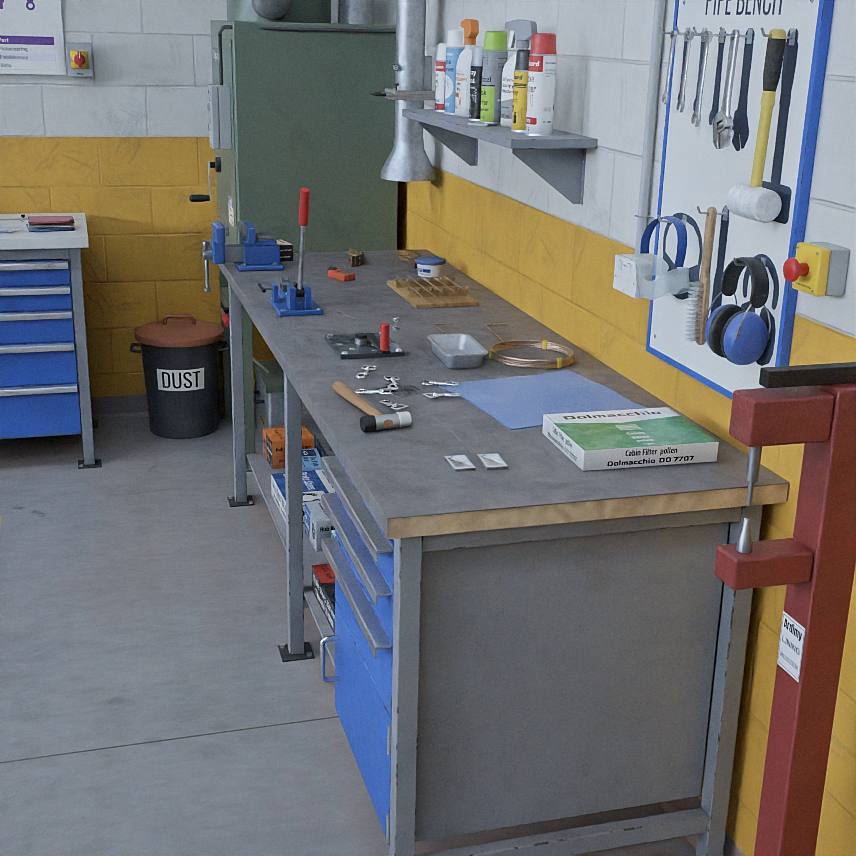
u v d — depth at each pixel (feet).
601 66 9.367
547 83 9.510
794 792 6.264
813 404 5.578
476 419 8.218
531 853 7.682
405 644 6.939
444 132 12.226
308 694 10.424
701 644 7.696
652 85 8.428
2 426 15.123
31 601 11.966
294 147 14.464
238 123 14.202
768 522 7.471
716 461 7.527
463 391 8.823
